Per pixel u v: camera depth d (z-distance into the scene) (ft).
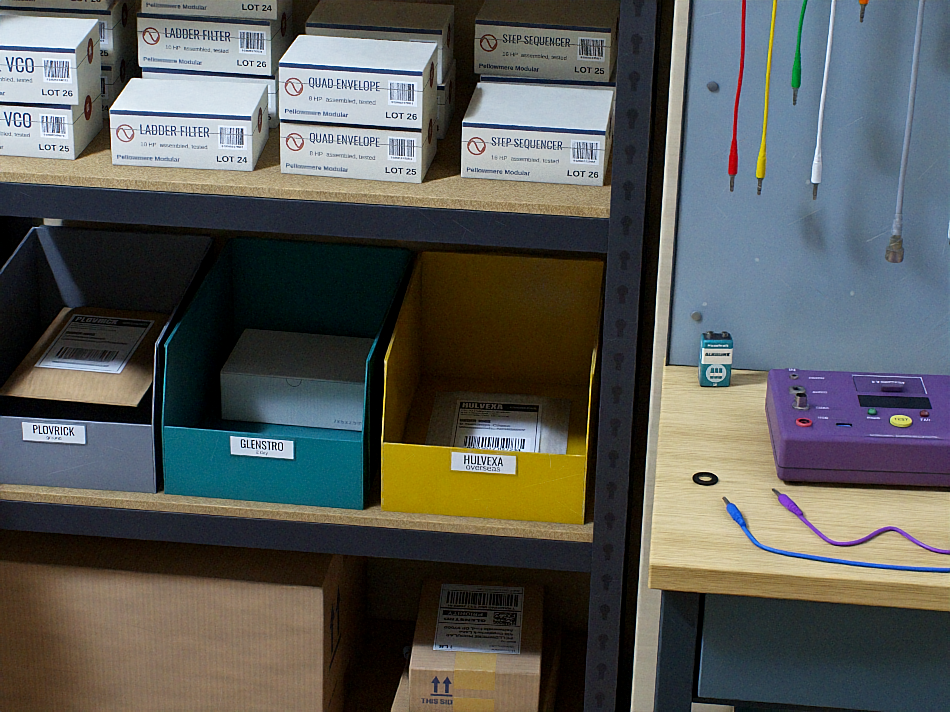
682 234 6.313
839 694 5.603
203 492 8.145
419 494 8.046
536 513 8.031
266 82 8.034
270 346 8.826
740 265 6.333
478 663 8.492
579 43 7.979
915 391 6.018
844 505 5.739
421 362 9.092
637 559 9.548
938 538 5.593
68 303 9.151
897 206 6.085
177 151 7.678
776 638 5.555
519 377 9.077
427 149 7.690
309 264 8.968
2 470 8.189
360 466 8.019
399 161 7.596
